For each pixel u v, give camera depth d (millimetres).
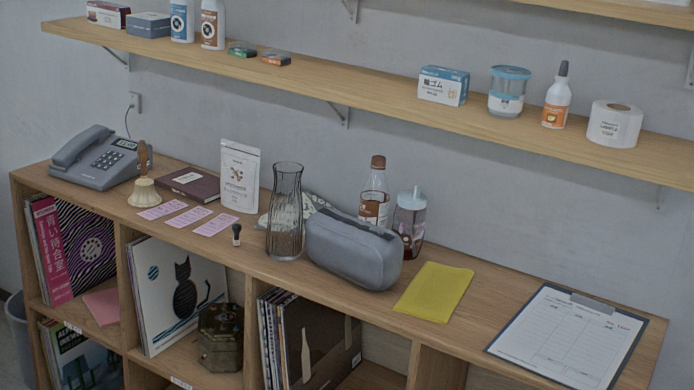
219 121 1914
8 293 2761
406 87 1489
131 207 1720
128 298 1781
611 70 1359
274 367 1587
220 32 1642
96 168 1837
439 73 1379
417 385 1389
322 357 1687
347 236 1433
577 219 1488
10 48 2283
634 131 1227
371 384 1794
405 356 1818
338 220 1477
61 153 1841
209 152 1969
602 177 1433
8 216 2594
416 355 1347
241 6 1759
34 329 2052
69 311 1976
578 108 1415
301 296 1570
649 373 1267
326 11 1641
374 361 1877
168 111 2001
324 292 1437
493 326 1371
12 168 2485
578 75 1395
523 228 1558
